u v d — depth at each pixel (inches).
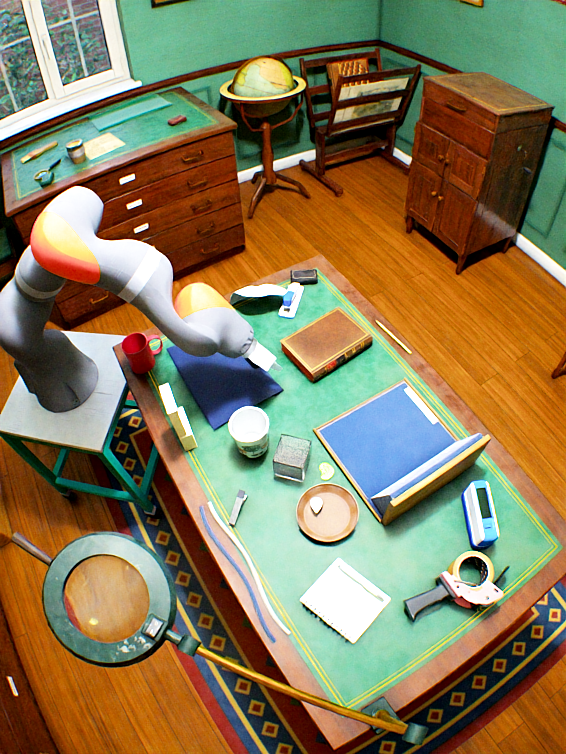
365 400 50.78
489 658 58.00
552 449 78.16
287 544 41.87
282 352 54.97
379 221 117.85
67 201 34.41
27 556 69.14
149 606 21.81
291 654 35.87
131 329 98.38
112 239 87.11
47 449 81.56
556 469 75.76
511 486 44.01
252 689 57.56
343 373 52.96
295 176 132.25
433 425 48.28
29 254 38.48
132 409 86.25
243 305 59.63
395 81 106.49
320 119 117.60
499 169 82.68
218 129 81.06
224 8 88.74
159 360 54.91
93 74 89.73
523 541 40.51
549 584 37.70
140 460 79.97
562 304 99.61
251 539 42.24
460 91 76.71
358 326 54.78
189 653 20.99
